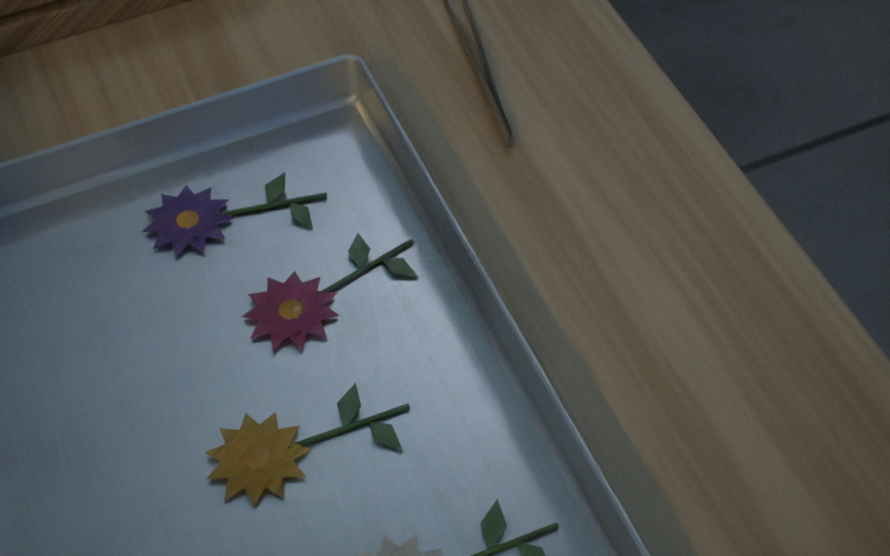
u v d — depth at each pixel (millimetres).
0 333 512
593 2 628
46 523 461
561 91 592
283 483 465
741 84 1730
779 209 1596
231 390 493
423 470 470
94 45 619
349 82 579
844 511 460
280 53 612
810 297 517
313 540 454
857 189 1613
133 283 526
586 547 449
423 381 493
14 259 535
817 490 465
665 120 579
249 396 491
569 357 503
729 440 478
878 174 1627
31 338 510
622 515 429
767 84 1729
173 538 456
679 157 565
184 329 511
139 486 469
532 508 459
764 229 539
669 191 553
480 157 568
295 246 535
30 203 552
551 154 568
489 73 591
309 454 475
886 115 1690
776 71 1744
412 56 608
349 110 582
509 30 618
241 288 523
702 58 1763
